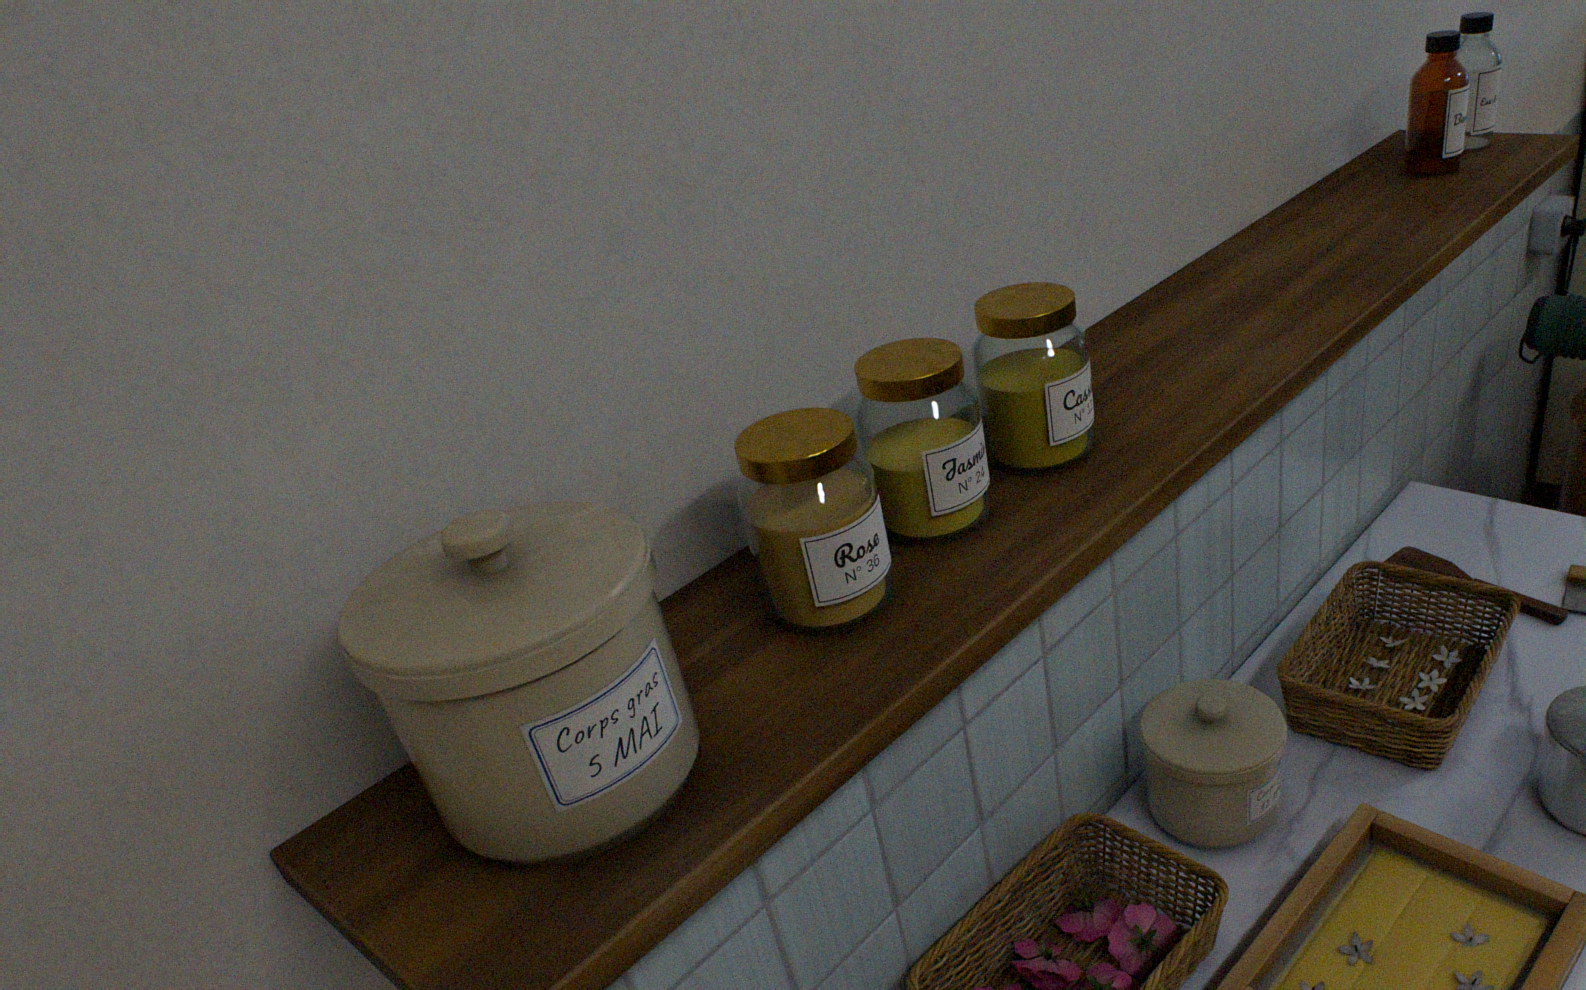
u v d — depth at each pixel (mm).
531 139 641
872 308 877
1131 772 1429
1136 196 1105
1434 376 1901
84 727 551
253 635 599
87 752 555
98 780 562
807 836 985
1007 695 1166
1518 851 1249
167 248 526
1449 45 1270
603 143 675
